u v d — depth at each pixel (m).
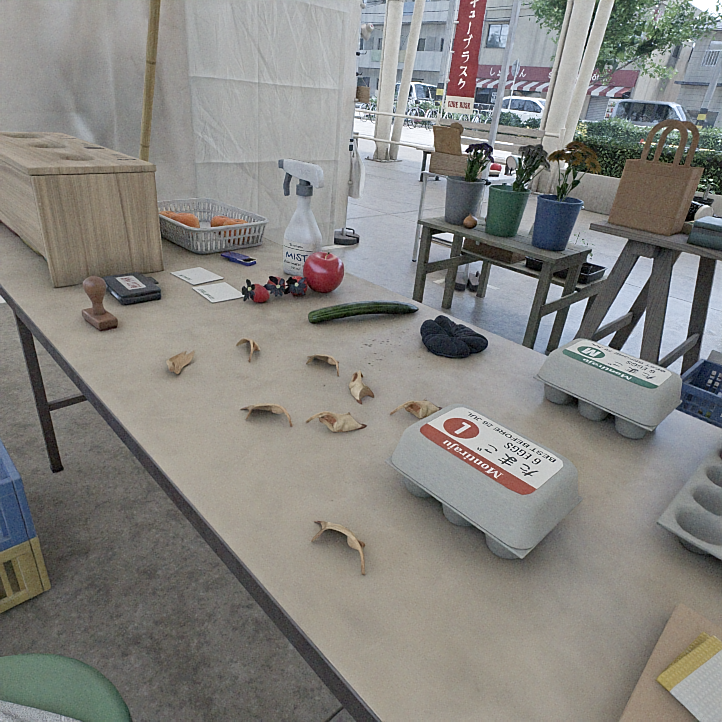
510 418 0.656
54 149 1.011
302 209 1.018
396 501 0.504
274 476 0.522
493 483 0.431
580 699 0.349
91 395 0.637
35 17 2.258
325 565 0.429
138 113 2.726
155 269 1.024
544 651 0.378
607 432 0.646
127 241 0.965
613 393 0.623
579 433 0.638
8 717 0.535
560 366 0.666
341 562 0.433
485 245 2.749
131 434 0.563
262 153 3.199
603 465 0.584
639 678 0.365
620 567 0.454
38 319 0.794
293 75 3.131
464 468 0.447
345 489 0.513
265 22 2.886
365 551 0.446
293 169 0.995
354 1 3.286
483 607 0.406
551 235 2.175
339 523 0.472
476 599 0.412
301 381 0.694
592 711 0.343
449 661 0.365
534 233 2.237
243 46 2.857
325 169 3.569
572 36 6.353
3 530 1.037
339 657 0.361
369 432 0.603
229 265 1.103
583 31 6.305
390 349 0.805
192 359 0.723
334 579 0.418
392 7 8.102
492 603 0.410
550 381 0.677
